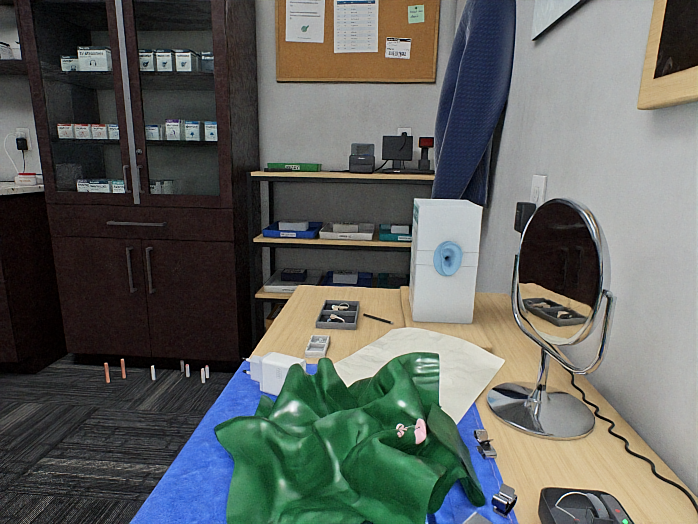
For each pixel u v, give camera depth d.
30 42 1.844
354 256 2.414
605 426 0.532
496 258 1.207
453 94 1.261
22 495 1.393
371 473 0.376
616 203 0.600
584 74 0.712
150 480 1.468
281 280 2.300
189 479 0.426
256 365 0.590
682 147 0.472
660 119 0.511
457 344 0.724
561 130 0.796
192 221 1.969
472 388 0.609
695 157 0.451
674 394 0.470
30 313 2.121
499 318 0.896
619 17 0.610
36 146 2.413
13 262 2.012
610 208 0.615
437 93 2.187
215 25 1.771
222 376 2.176
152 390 2.033
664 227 0.497
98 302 2.099
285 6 2.137
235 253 2.000
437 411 0.447
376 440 0.375
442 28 2.118
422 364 0.475
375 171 2.299
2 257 1.954
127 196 1.966
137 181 1.941
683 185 0.468
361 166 2.050
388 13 2.109
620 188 0.591
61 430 1.725
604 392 0.613
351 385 0.574
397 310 0.932
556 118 0.821
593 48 0.684
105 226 2.007
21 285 2.062
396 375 0.442
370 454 0.372
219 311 2.060
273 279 2.299
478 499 0.402
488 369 0.672
